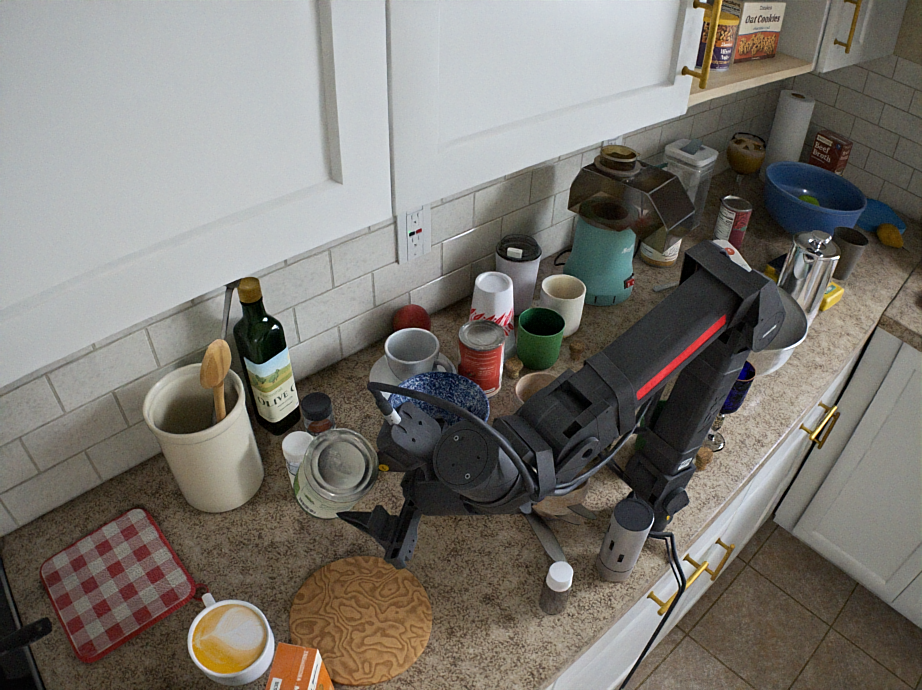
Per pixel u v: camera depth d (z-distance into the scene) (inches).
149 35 14.66
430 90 21.82
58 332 16.68
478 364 39.75
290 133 19.32
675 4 29.20
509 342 44.16
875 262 57.96
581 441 22.09
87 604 28.43
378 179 22.36
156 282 18.32
